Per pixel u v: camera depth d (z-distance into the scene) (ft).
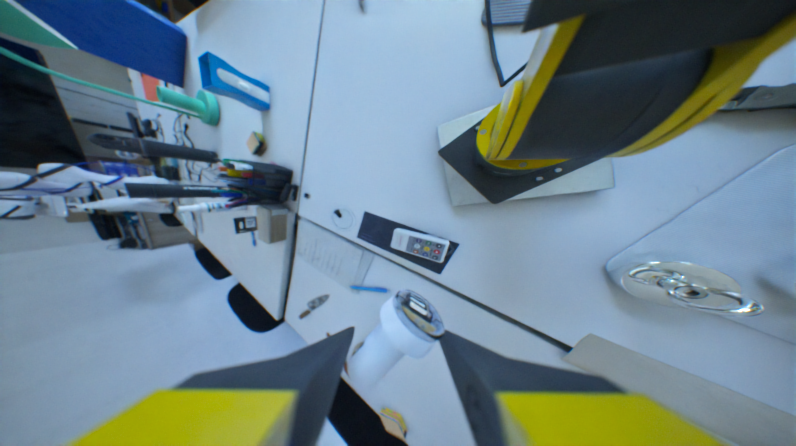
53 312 3.807
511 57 0.639
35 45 3.784
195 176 2.815
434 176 0.881
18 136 3.673
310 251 1.653
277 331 4.625
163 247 6.437
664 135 0.208
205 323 4.368
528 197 0.662
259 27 1.308
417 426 1.428
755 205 0.455
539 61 0.197
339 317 1.676
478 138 0.484
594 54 0.175
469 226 0.846
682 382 0.589
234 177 1.278
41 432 2.462
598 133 0.227
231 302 2.634
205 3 1.623
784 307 0.465
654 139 0.214
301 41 1.128
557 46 0.173
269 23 1.243
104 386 3.001
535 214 0.704
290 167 1.497
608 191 0.588
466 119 0.708
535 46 0.248
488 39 0.661
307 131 1.298
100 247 5.793
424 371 1.250
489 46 0.664
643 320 0.612
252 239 2.088
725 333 0.529
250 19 1.341
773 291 0.469
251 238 2.178
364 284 1.380
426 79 0.802
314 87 1.165
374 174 1.068
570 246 0.670
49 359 3.138
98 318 3.908
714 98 0.172
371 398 1.699
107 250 5.748
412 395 1.375
